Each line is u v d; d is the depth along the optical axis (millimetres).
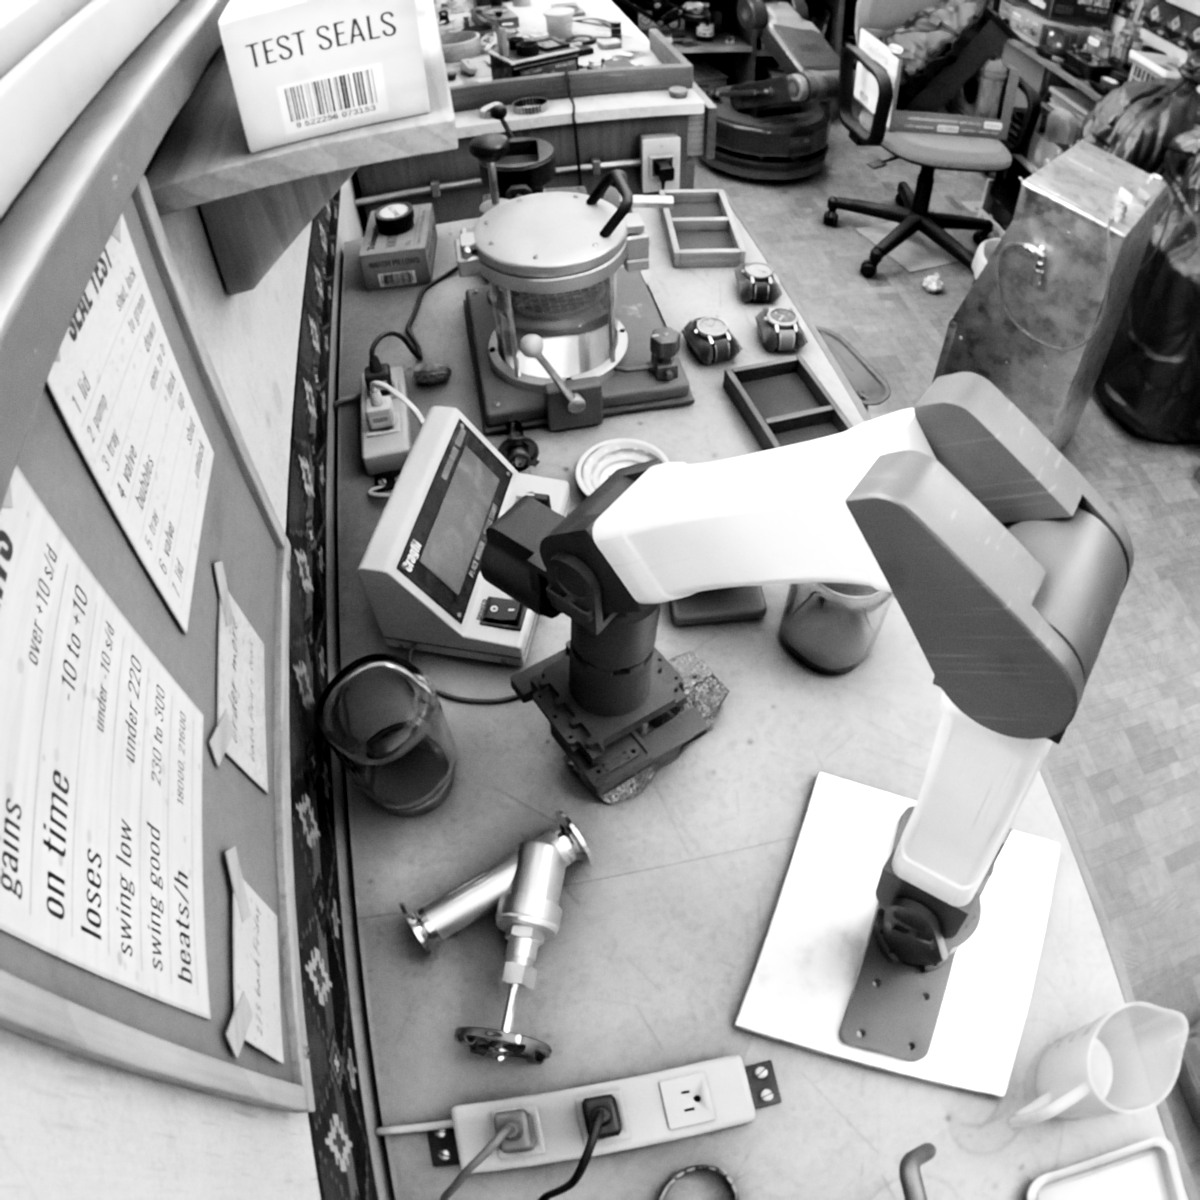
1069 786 1592
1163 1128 498
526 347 829
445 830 690
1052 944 604
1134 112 1834
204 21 390
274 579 592
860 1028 564
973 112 2303
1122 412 2127
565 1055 583
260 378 665
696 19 1460
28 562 256
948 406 322
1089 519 320
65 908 235
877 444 334
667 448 932
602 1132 494
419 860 675
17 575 247
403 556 709
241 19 340
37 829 231
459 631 746
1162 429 2082
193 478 441
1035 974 583
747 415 941
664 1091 535
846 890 637
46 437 280
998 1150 511
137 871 296
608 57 1526
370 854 679
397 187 1482
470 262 850
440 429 785
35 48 275
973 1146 516
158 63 336
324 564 818
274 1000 401
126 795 303
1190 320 1816
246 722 469
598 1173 529
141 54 357
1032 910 614
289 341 792
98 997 241
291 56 367
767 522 377
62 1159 196
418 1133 548
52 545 275
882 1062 556
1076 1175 485
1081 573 306
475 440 814
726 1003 601
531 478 856
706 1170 527
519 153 1083
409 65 391
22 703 238
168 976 297
